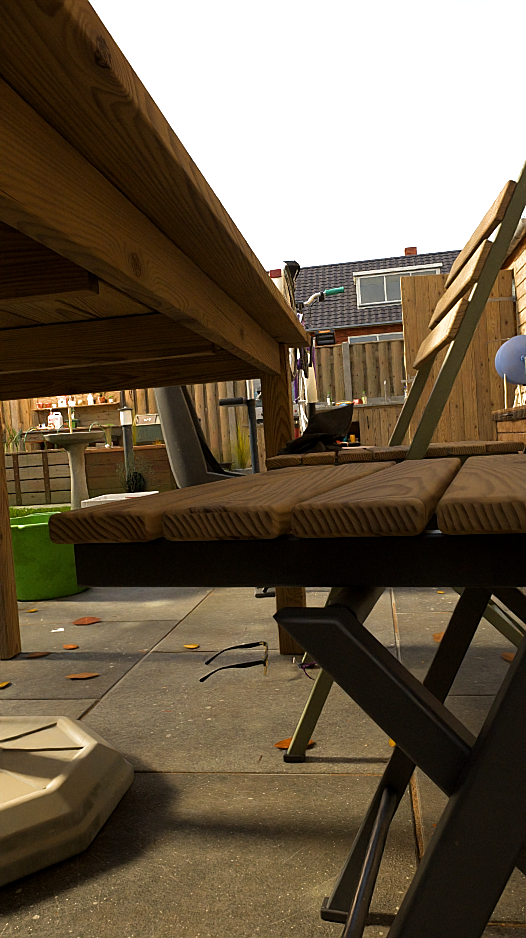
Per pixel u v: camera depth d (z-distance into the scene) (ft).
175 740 3.794
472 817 0.725
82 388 5.401
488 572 0.848
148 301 2.257
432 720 0.798
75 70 1.307
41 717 3.615
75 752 3.199
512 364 18.149
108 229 1.790
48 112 1.459
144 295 2.166
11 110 1.322
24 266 2.077
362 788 3.138
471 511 0.812
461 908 0.735
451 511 0.819
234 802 3.093
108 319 3.681
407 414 4.670
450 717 0.825
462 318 3.228
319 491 1.131
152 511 0.968
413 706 0.803
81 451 17.273
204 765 3.472
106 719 4.164
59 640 6.035
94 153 1.673
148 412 34.072
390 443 4.693
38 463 24.034
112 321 3.678
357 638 0.824
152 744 3.763
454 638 2.103
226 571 0.958
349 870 2.258
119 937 2.281
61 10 1.129
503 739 0.710
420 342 22.340
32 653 5.642
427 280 22.252
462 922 0.735
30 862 2.618
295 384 12.671
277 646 5.400
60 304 3.299
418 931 0.751
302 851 2.688
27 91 1.370
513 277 23.725
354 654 0.821
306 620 0.839
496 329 22.355
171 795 3.195
